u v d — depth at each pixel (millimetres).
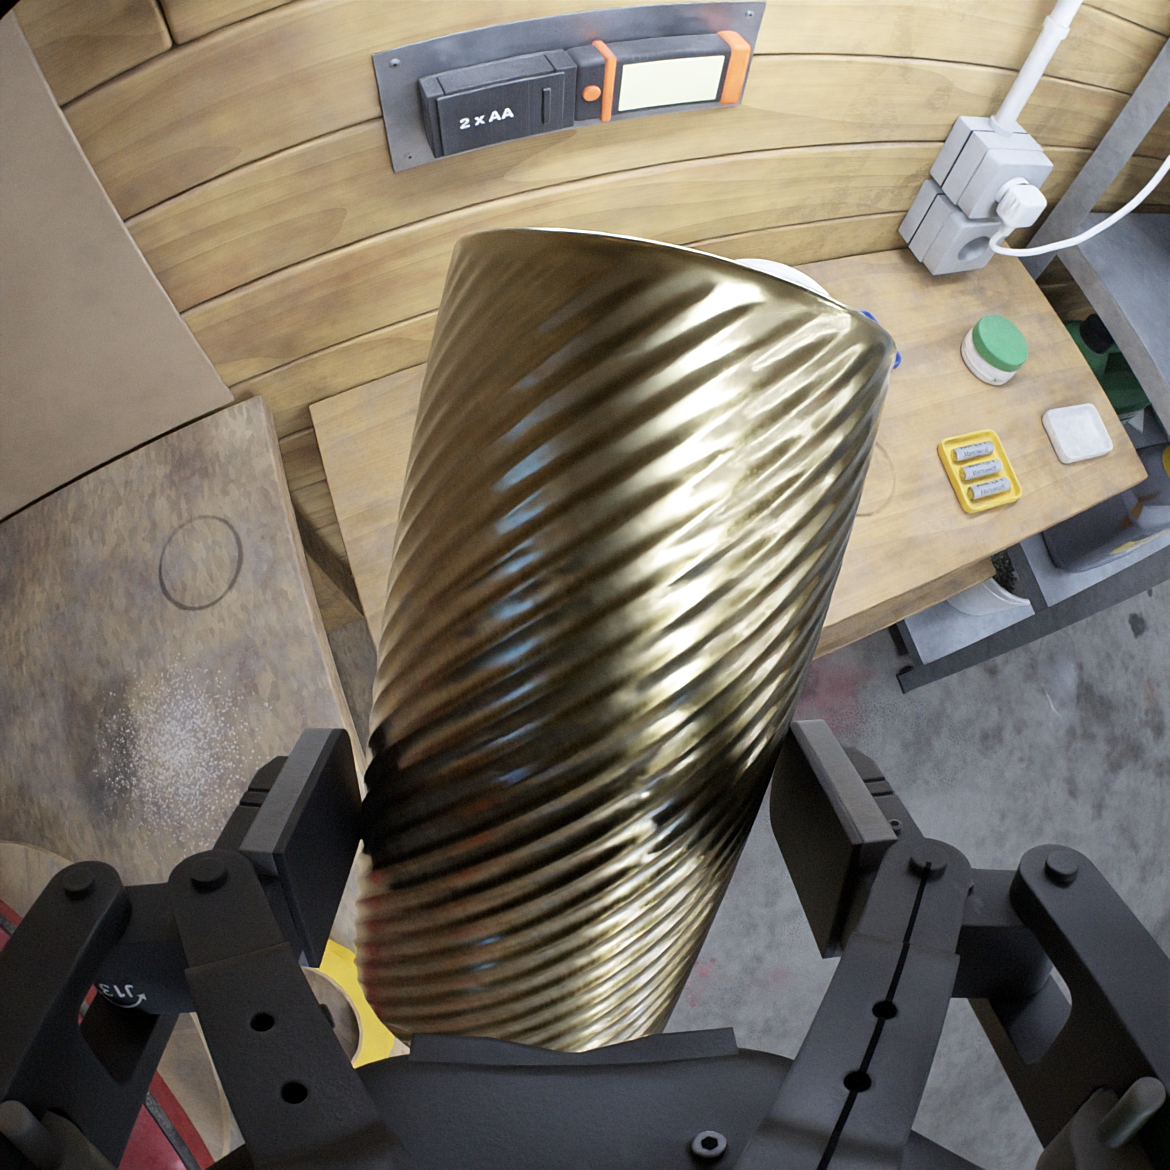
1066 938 66
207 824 412
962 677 1345
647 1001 113
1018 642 943
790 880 1229
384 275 451
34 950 59
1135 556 891
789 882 1228
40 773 408
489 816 96
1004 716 1328
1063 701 1343
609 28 310
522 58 309
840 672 1336
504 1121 52
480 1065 59
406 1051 382
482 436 88
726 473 83
